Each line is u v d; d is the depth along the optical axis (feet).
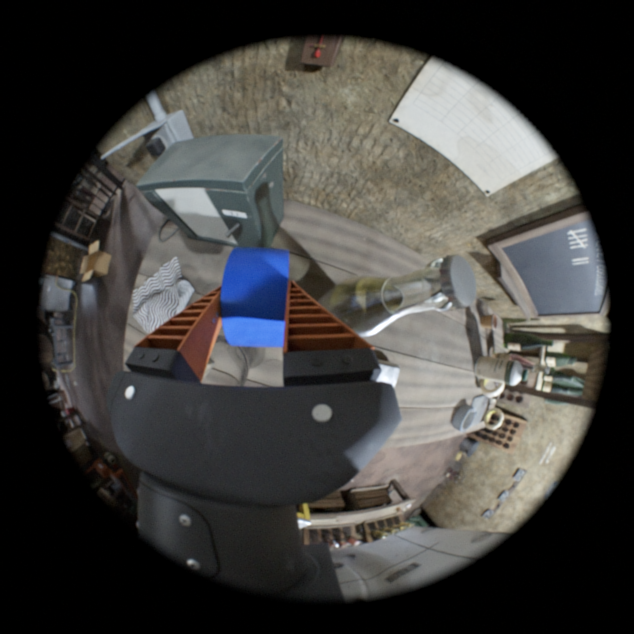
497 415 3.957
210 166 0.370
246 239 0.881
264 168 0.476
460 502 2.958
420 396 1.345
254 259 0.378
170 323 0.254
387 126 0.390
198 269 1.018
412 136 0.396
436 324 1.388
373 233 1.283
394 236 1.309
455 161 0.406
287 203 1.153
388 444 1.279
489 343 1.626
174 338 0.214
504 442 2.989
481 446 4.198
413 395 1.328
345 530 2.215
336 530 2.204
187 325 0.268
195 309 0.311
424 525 3.435
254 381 1.093
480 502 2.092
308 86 0.227
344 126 0.453
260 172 0.472
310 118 0.424
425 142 0.397
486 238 0.773
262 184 0.538
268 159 0.453
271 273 0.376
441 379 1.402
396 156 0.556
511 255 0.692
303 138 0.565
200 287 1.022
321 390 0.165
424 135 0.356
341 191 0.971
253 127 0.472
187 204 0.543
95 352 2.353
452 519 2.392
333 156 0.675
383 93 0.213
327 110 0.366
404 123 0.337
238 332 0.387
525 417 2.728
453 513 2.651
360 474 3.978
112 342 2.712
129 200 2.645
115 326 2.781
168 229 0.943
